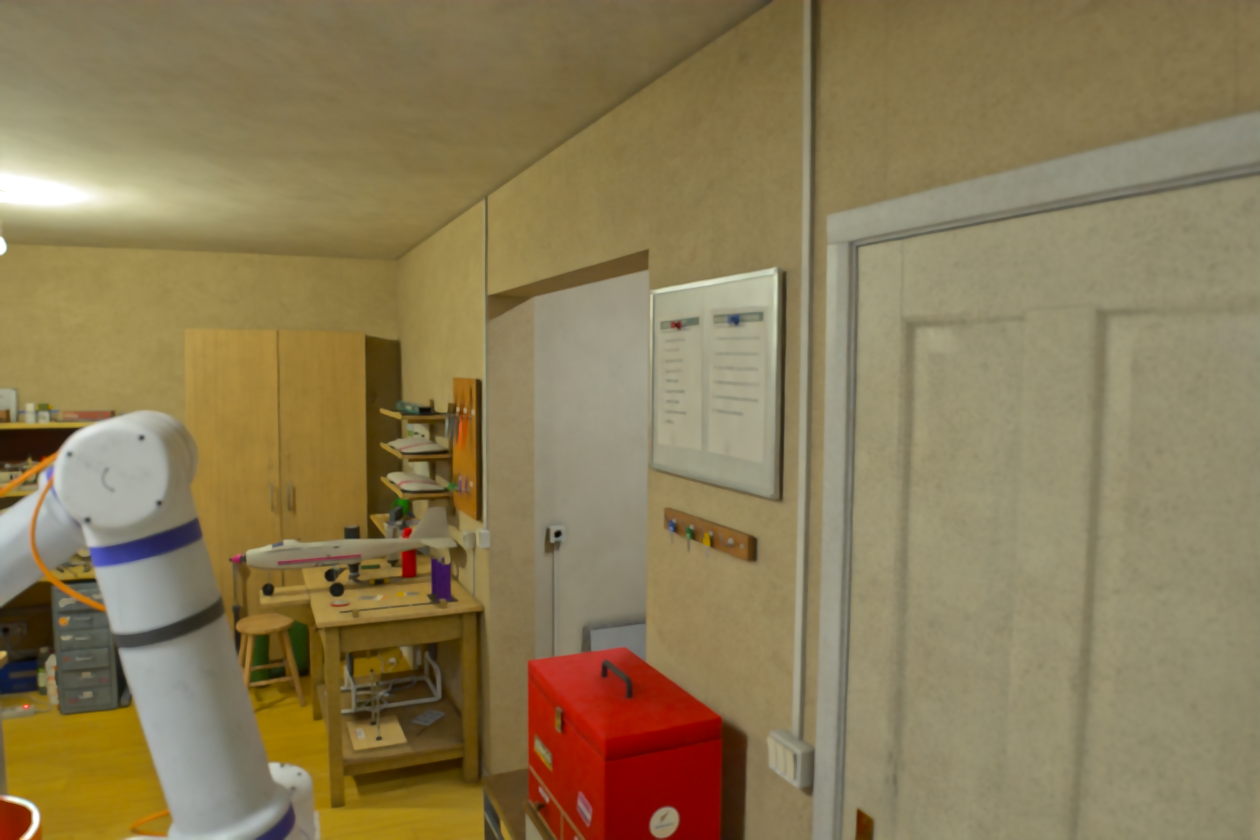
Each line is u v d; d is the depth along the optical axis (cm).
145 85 200.0
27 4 151.4
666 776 158.5
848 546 139.4
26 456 463.5
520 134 248.6
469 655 357.8
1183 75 86.1
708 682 182.9
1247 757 82.4
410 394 507.0
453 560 409.1
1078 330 99.5
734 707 173.2
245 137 248.9
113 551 96.7
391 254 516.4
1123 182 92.0
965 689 117.0
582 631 395.3
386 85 203.9
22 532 106.1
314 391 493.5
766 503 161.4
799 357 150.9
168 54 180.0
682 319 186.6
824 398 144.6
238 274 505.9
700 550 185.3
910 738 127.6
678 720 161.3
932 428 122.4
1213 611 85.3
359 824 325.8
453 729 373.2
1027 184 103.7
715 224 176.7
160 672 98.9
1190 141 84.5
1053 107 101.3
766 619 162.0
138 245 469.6
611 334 392.8
